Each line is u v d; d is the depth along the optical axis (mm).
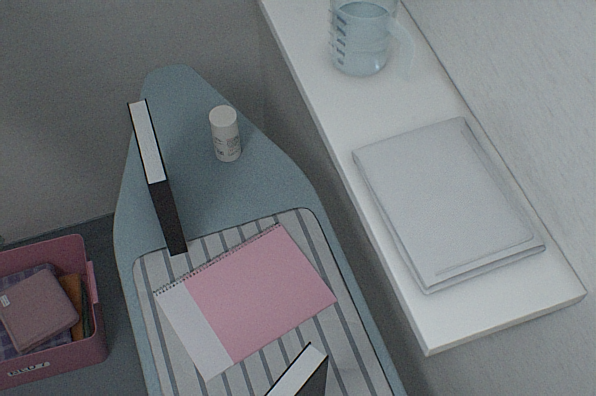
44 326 1867
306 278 1156
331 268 1174
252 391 1060
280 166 1291
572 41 542
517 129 661
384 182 671
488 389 928
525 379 806
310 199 1251
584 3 516
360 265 1409
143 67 1694
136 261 1184
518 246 631
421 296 622
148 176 1018
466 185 667
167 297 1136
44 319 1878
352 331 1112
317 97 750
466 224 644
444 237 637
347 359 1087
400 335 1272
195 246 1199
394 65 774
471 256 626
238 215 1234
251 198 1253
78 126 1782
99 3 1500
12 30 1480
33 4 1446
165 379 1072
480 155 687
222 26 1674
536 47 592
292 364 860
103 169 1955
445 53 761
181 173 1284
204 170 1288
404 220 647
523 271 635
